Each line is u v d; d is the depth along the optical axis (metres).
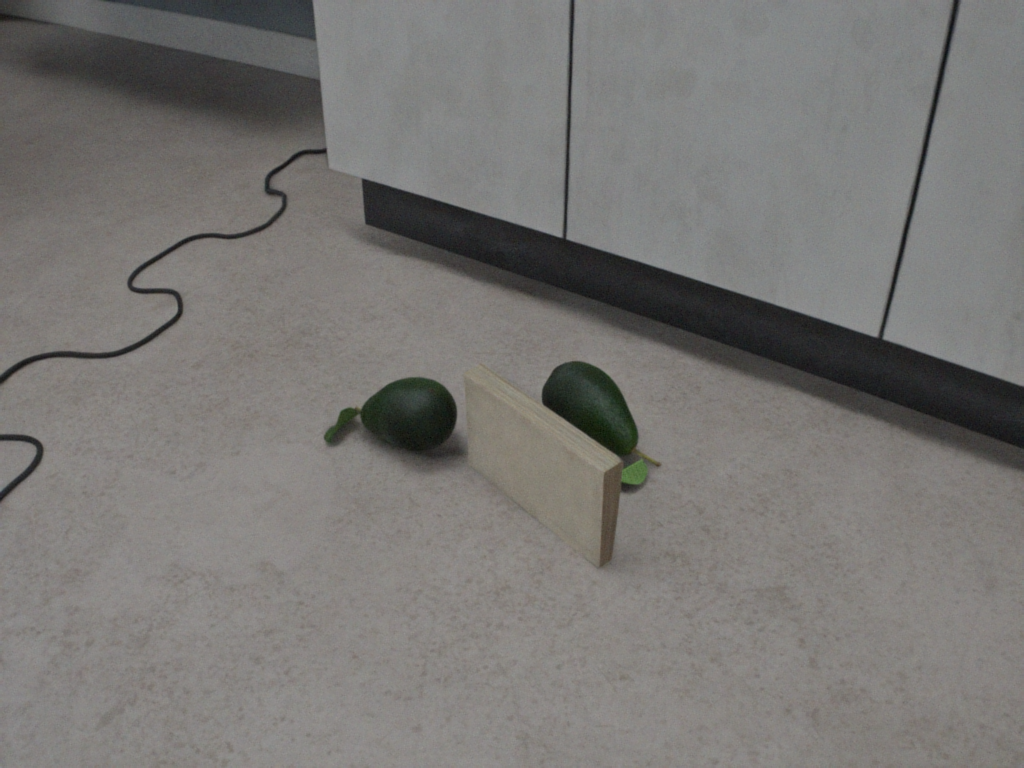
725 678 0.744
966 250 0.838
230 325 1.150
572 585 0.822
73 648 0.768
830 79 0.834
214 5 1.919
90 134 1.652
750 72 0.873
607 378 0.945
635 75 0.941
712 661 0.757
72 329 1.148
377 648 0.771
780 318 1.051
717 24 0.868
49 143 1.625
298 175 1.489
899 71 0.796
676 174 0.970
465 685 0.742
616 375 1.062
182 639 0.777
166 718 0.717
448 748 0.698
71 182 1.491
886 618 0.788
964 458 0.947
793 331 1.050
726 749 0.694
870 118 0.831
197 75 1.888
